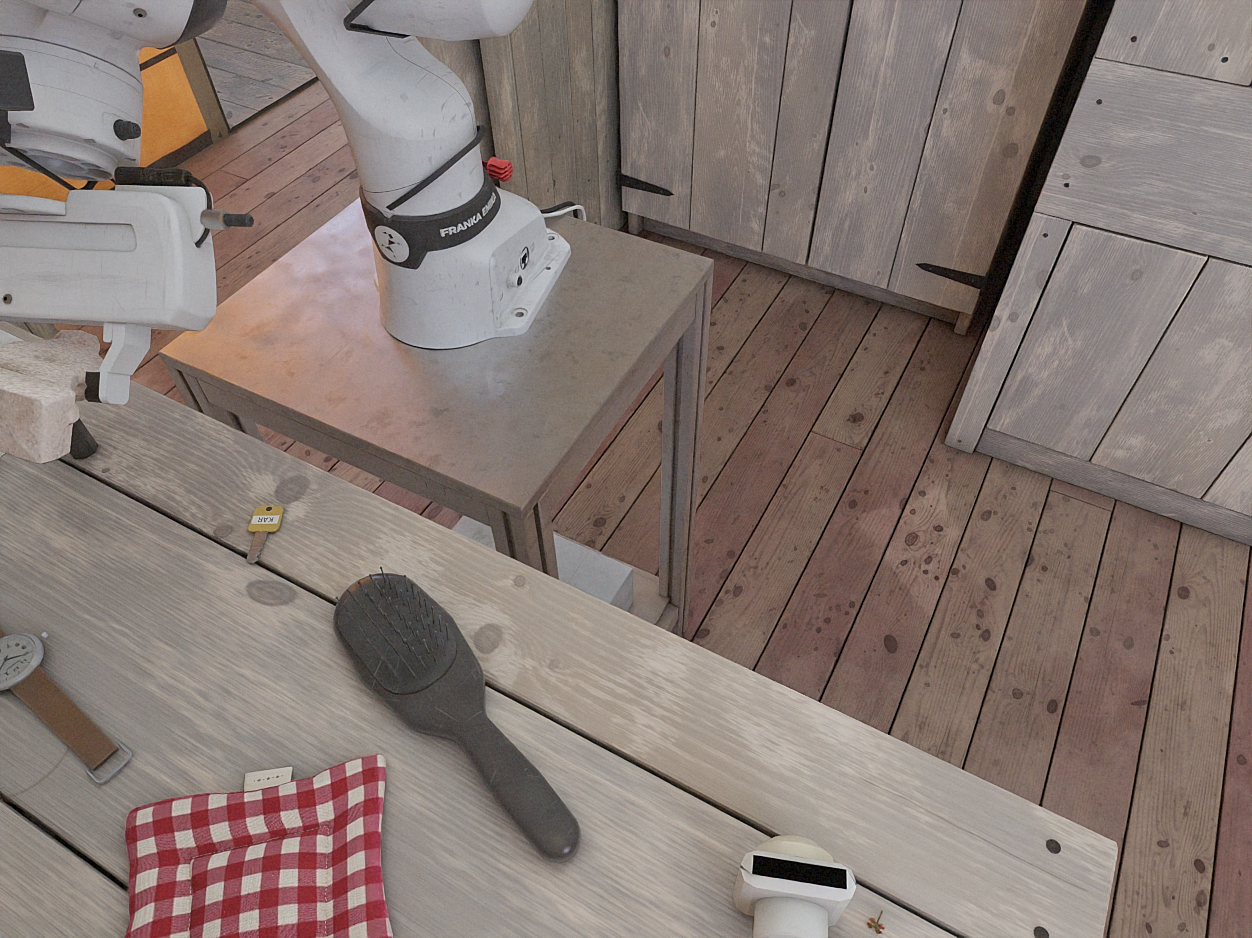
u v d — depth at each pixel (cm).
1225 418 150.0
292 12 66.3
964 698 147.1
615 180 223.6
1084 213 138.3
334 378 84.4
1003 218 179.2
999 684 148.7
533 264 92.9
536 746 53.5
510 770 50.5
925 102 171.2
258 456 69.2
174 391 198.0
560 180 199.6
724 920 47.1
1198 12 114.4
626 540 169.3
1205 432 153.5
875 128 179.6
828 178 192.2
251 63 302.9
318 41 67.6
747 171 200.9
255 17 327.1
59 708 55.1
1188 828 133.1
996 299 218.7
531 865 49.0
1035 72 158.3
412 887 48.4
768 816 50.5
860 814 50.5
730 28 180.2
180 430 71.1
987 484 177.0
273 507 65.4
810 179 194.4
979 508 173.1
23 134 49.3
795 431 187.3
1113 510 172.9
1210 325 140.6
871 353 202.8
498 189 88.6
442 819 50.7
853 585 161.8
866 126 180.2
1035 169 212.8
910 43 165.3
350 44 68.5
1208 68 117.9
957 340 205.3
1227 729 143.1
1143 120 125.7
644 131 207.3
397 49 72.7
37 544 64.0
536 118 182.2
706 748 53.2
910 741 142.4
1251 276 132.8
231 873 47.7
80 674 57.1
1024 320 155.7
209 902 46.9
